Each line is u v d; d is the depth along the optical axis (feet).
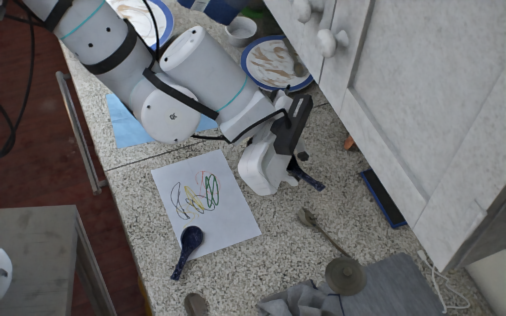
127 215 4.094
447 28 1.785
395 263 3.968
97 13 3.213
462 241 2.004
